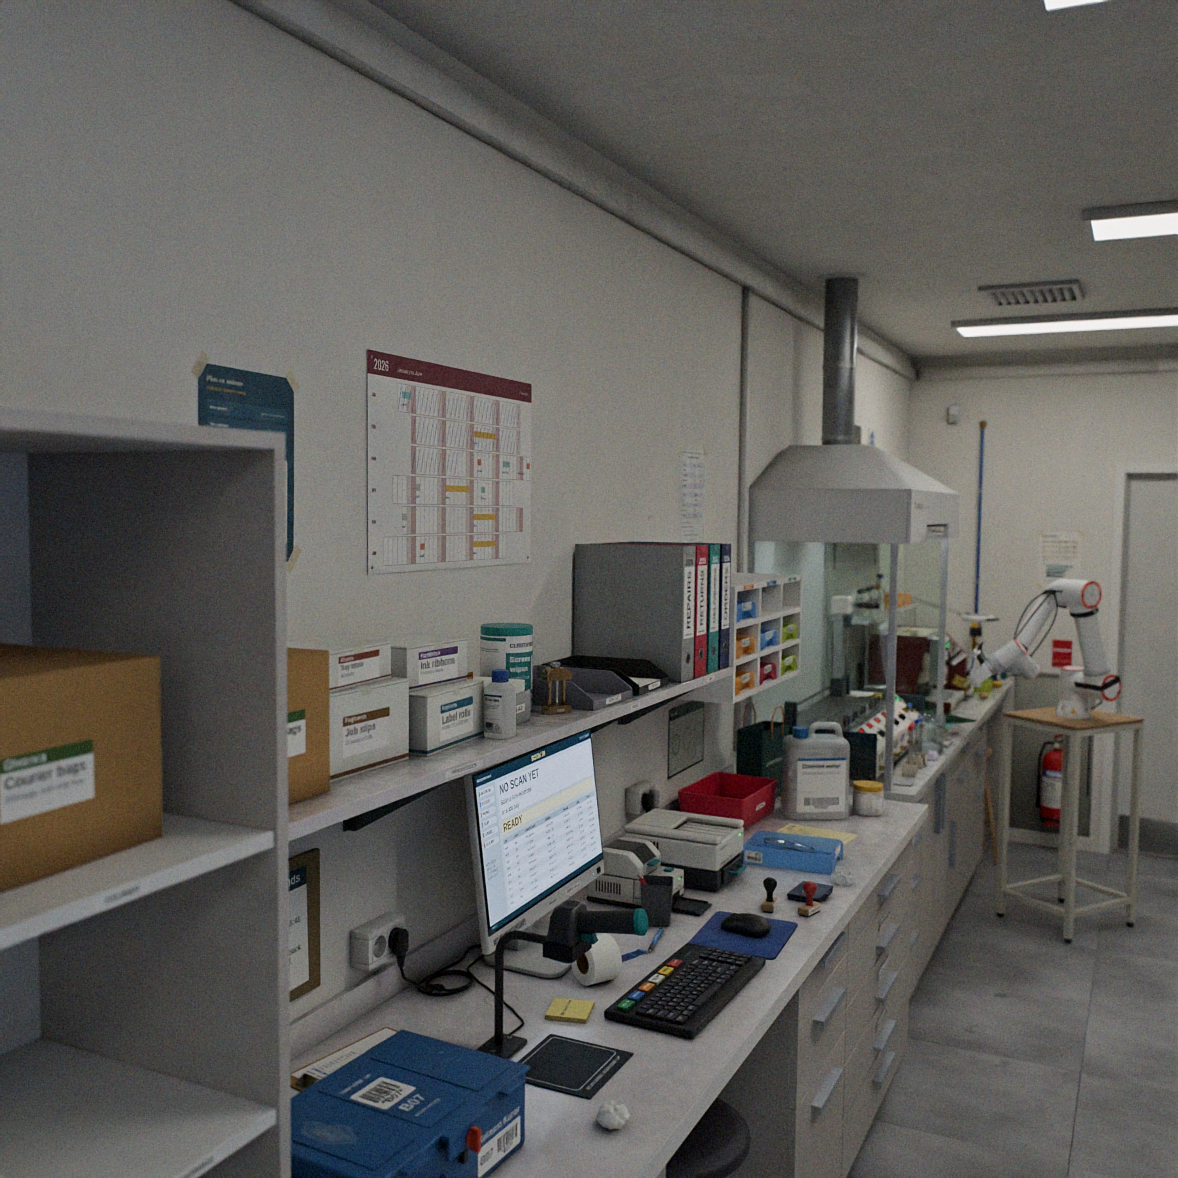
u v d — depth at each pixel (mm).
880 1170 3197
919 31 2108
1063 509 6217
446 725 1906
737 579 3423
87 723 1155
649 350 3174
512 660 2239
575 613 2802
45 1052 1435
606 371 2932
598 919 1856
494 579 2473
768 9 2022
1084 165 2903
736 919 2507
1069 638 6242
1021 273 4210
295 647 1721
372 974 2126
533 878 2299
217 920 1333
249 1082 1325
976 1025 4111
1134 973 4594
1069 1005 4287
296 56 1850
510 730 2013
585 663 2735
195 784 1335
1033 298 4623
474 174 2338
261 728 1287
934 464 6498
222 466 1289
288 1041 1316
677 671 2686
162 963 1375
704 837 2786
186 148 1651
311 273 1903
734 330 3798
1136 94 2411
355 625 2046
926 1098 3594
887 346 5931
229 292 1738
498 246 2433
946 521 4380
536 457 2619
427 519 2231
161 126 1608
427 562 2237
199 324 1686
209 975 1343
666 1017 2042
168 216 1626
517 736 2031
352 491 2023
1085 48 2176
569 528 2782
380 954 2087
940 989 4419
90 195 1507
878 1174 3178
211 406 1712
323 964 2004
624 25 2096
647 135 2708
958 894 5105
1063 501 6215
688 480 3475
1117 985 4475
